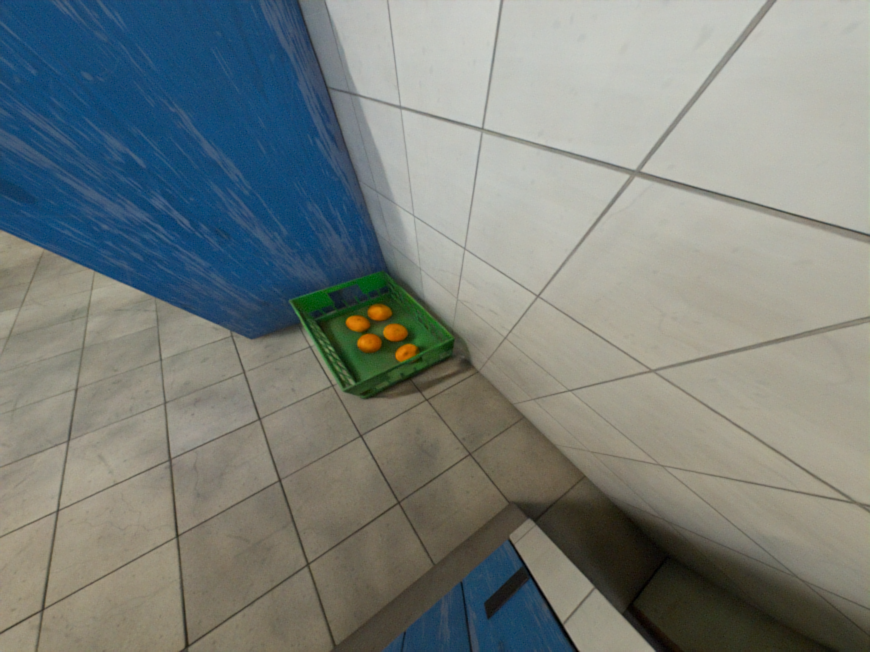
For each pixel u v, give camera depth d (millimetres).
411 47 196
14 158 267
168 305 797
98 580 396
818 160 90
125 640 357
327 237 549
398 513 458
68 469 494
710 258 131
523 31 134
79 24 225
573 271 207
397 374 642
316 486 483
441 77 191
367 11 208
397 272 687
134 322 748
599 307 209
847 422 129
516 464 516
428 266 468
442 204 300
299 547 425
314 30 284
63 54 233
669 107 110
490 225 254
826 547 182
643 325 187
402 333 675
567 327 258
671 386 201
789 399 142
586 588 219
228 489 478
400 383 632
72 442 527
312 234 524
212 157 345
